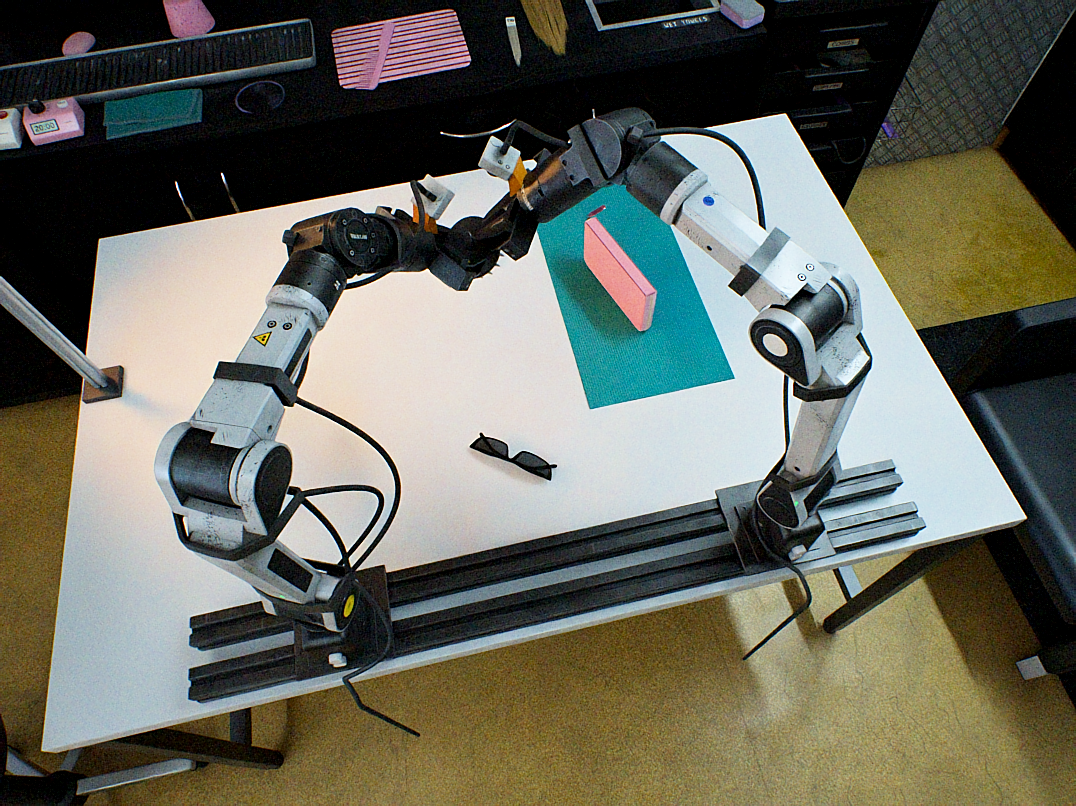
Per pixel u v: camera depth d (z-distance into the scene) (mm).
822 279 651
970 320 2134
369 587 961
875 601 1443
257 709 1677
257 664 928
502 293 1264
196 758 1274
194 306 1273
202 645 952
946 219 2348
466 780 1589
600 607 973
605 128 667
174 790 1599
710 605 1759
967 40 2093
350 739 1638
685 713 1641
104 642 987
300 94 1371
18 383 1932
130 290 1297
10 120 1301
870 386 1146
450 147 1516
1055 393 1560
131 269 1321
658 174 668
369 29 1458
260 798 1585
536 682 1685
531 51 1411
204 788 1599
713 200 673
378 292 1275
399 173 1546
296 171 1486
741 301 1237
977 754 1579
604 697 1663
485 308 1249
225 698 946
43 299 1696
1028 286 2203
